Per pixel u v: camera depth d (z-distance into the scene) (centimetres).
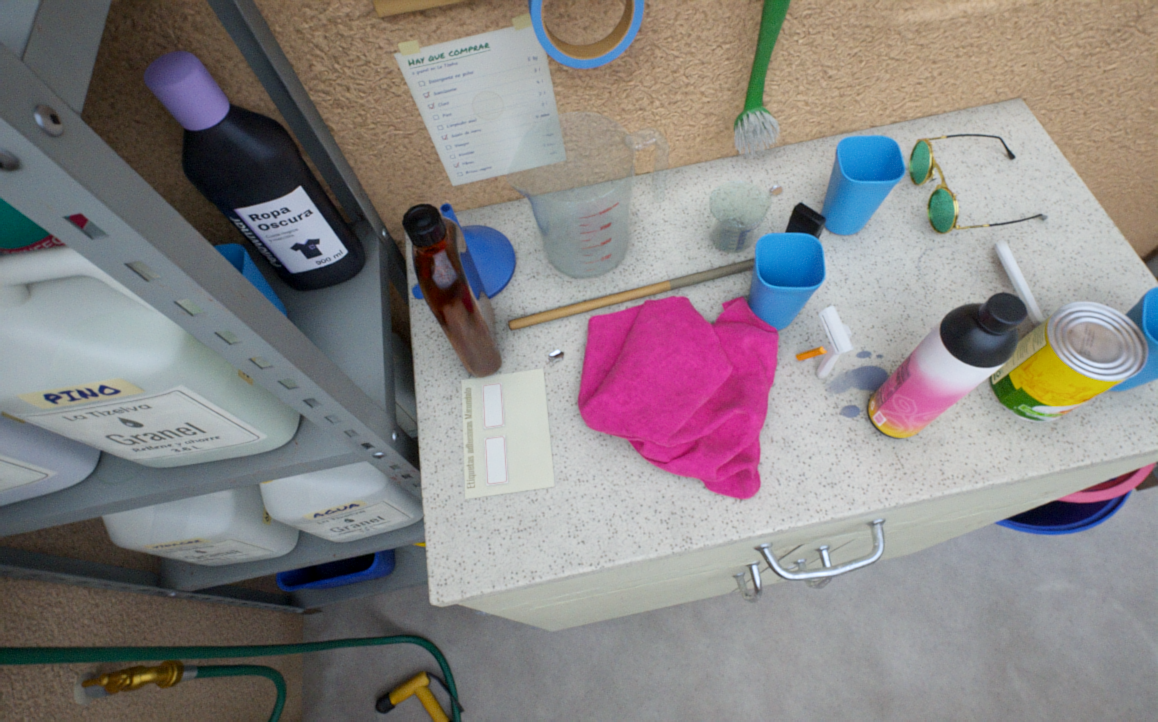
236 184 54.4
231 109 51.9
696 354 63.1
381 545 98.0
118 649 73.3
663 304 67.4
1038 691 125.2
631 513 58.6
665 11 58.5
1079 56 74.2
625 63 62.8
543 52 59.8
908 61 69.8
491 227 75.2
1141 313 53.4
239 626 118.3
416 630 139.1
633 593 86.8
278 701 112.7
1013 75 74.9
